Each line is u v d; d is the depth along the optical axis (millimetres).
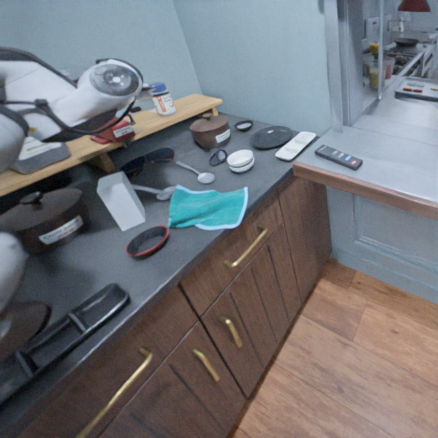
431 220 1025
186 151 905
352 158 758
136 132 842
